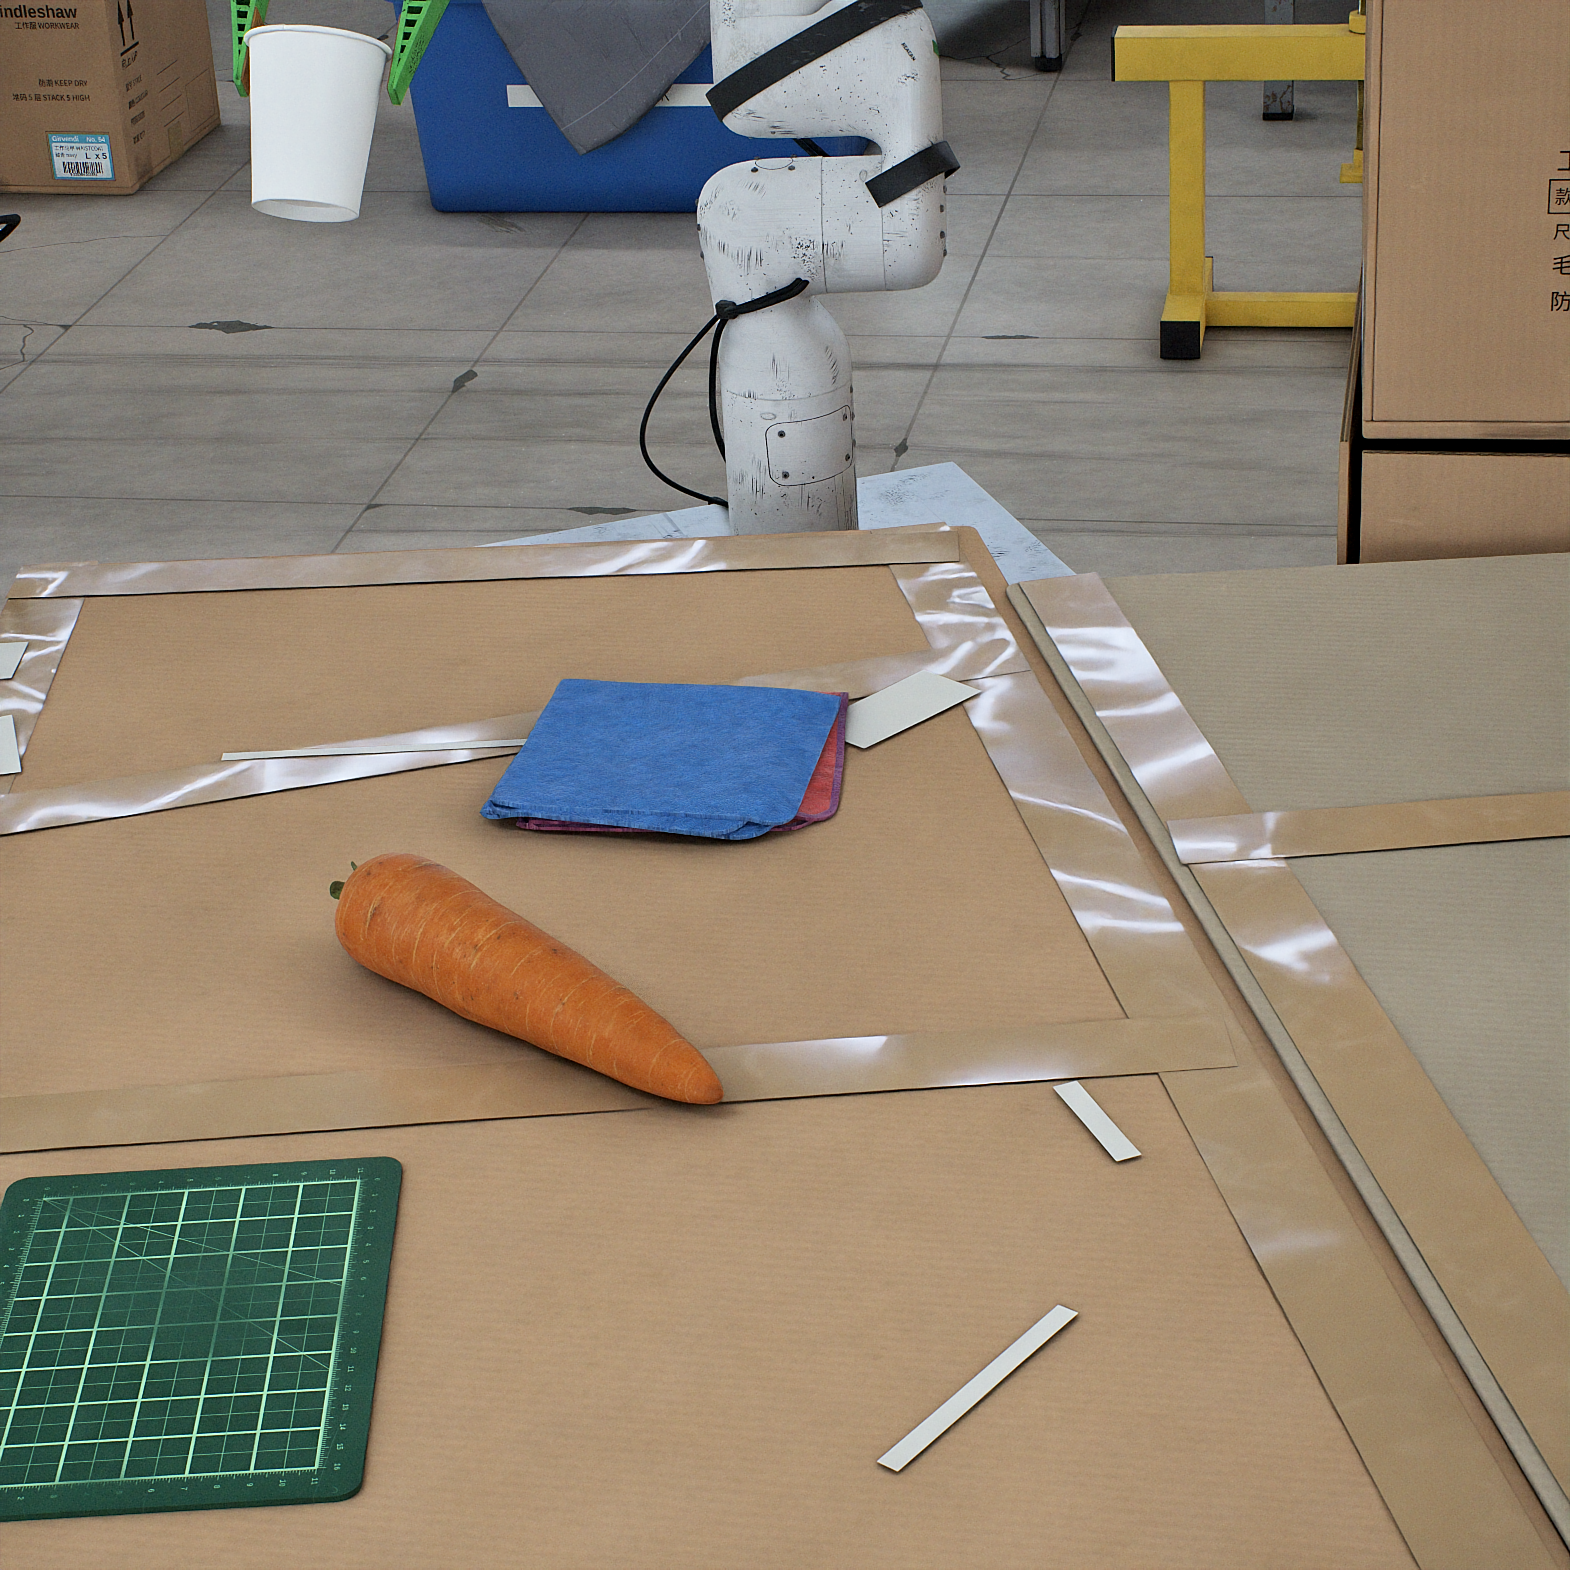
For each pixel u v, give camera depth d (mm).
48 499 3857
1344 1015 1614
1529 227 2059
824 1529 1313
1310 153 4754
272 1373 1414
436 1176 1544
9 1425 1393
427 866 1683
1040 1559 1290
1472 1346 1384
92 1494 1350
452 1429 1380
